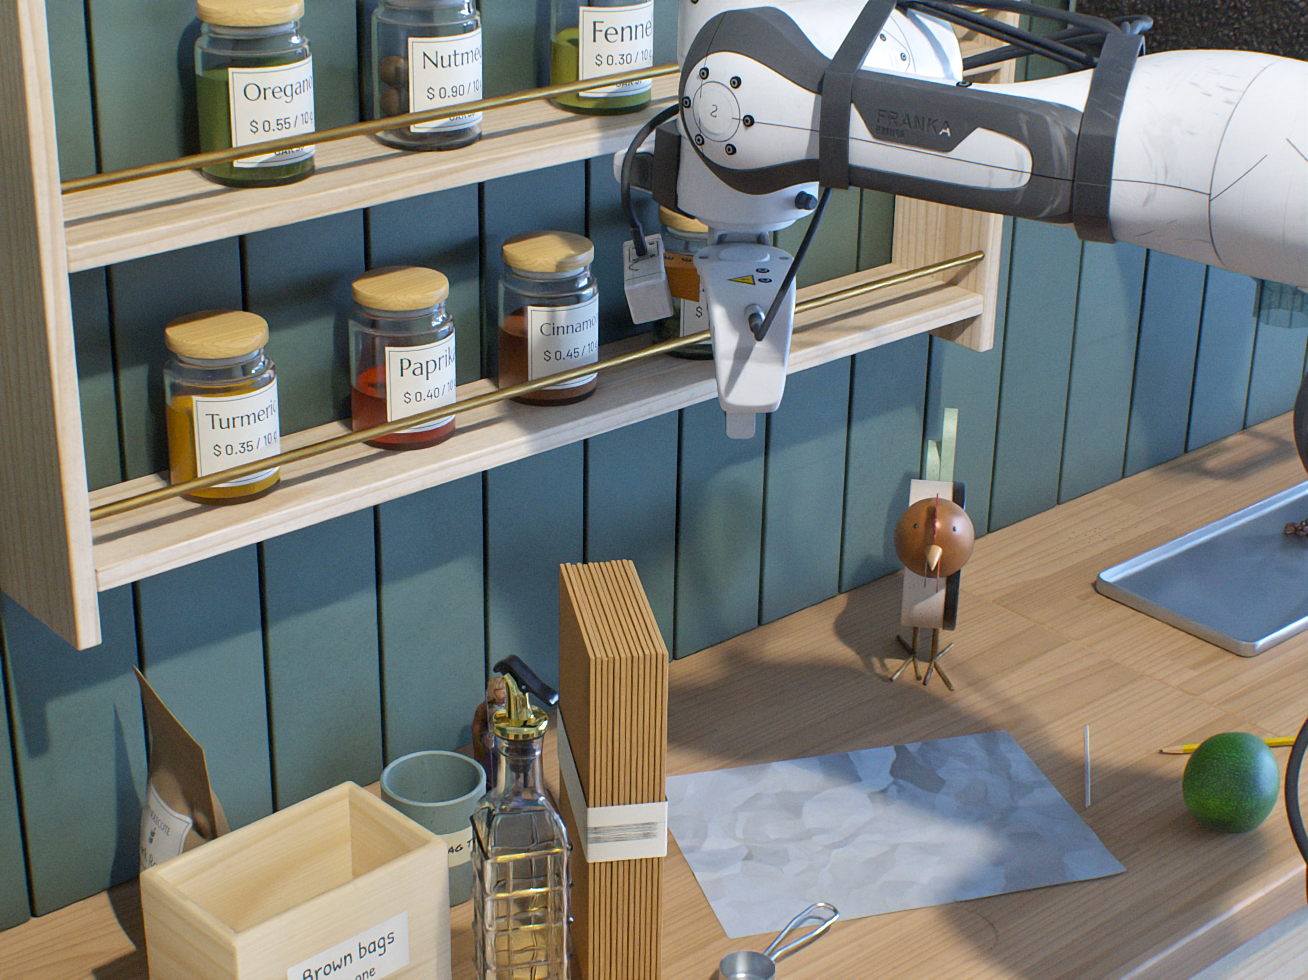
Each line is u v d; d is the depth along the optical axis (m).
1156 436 2.250
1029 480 2.130
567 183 1.634
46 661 1.469
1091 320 2.115
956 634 1.935
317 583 1.599
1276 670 1.886
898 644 1.917
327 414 1.557
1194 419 2.287
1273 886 1.597
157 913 1.356
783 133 1.205
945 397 2.005
